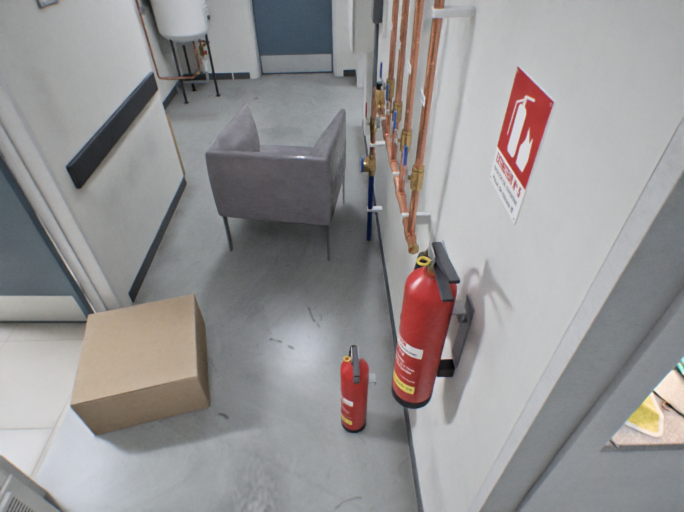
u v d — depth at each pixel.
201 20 4.233
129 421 1.899
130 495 1.718
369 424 1.918
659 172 0.398
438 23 0.904
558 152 0.576
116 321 2.057
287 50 5.131
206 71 4.774
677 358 0.562
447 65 1.111
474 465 0.970
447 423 1.203
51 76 1.825
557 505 1.164
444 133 1.158
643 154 0.418
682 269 0.452
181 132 4.170
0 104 1.598
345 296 2.503
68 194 1.922
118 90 2.397
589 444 0.729
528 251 0.672
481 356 0.904
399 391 1.141
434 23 0.906
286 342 2.265
